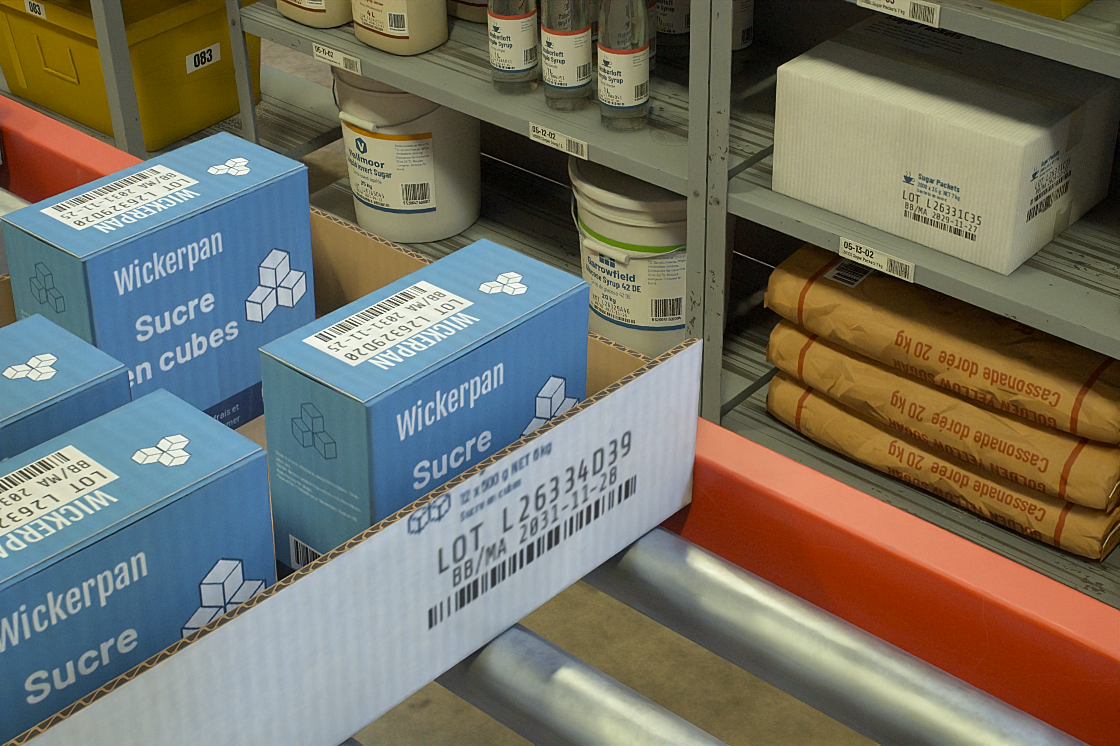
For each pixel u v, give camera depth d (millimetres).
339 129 3708
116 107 3258
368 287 805
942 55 2528
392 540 575
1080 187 2482
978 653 650
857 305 2633
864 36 2591
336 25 3170
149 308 683
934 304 2610
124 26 3190
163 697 517
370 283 803
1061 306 2333
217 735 542
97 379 578
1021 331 2543
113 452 540
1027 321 2348
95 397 577
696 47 2522
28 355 589
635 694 624
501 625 644
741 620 665
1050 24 2164
